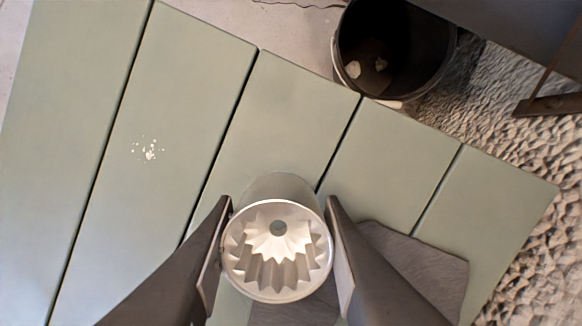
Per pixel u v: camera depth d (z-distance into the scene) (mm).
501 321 279
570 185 272
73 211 233
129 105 215
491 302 300
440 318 59
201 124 215
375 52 702
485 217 218
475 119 469
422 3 248
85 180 227
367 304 62
